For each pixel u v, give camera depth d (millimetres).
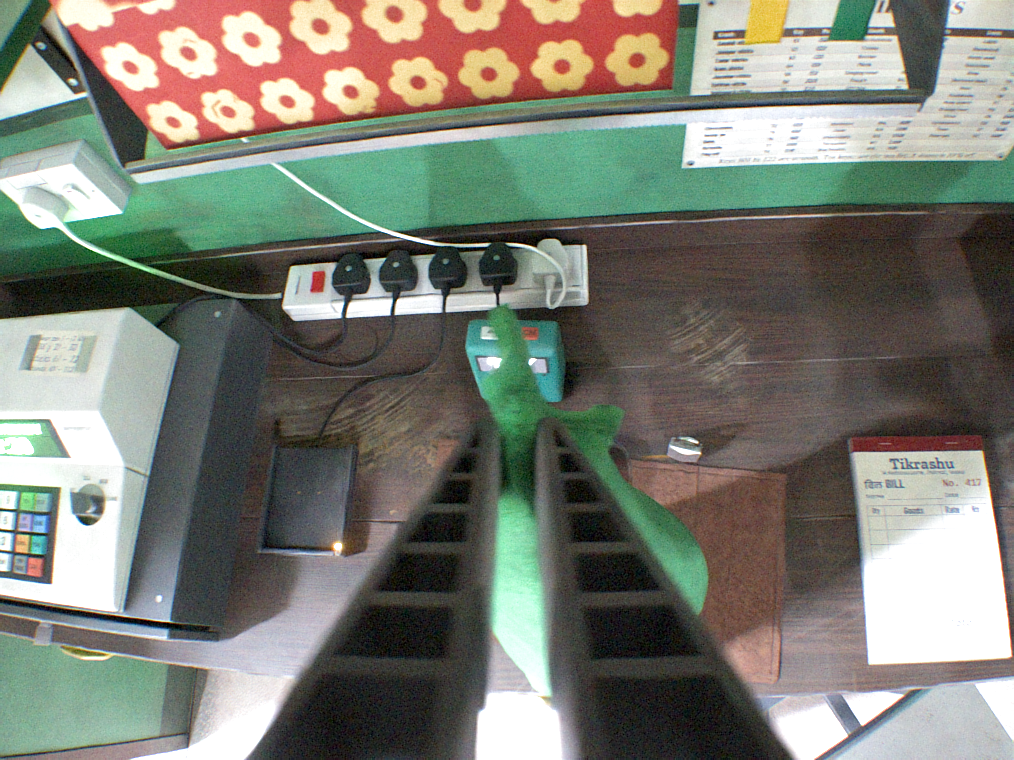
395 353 728
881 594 538
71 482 572
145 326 605
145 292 831
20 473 585
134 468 582
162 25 328
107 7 315
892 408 613
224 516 641
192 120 399
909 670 515
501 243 693
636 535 89
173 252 787
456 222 724
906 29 335
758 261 704
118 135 394
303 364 742
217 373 641
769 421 629
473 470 123
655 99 349
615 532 95
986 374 609
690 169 627
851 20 322
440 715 56
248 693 1412
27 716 950
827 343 652
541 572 110
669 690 62
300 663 603
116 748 1148
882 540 556
